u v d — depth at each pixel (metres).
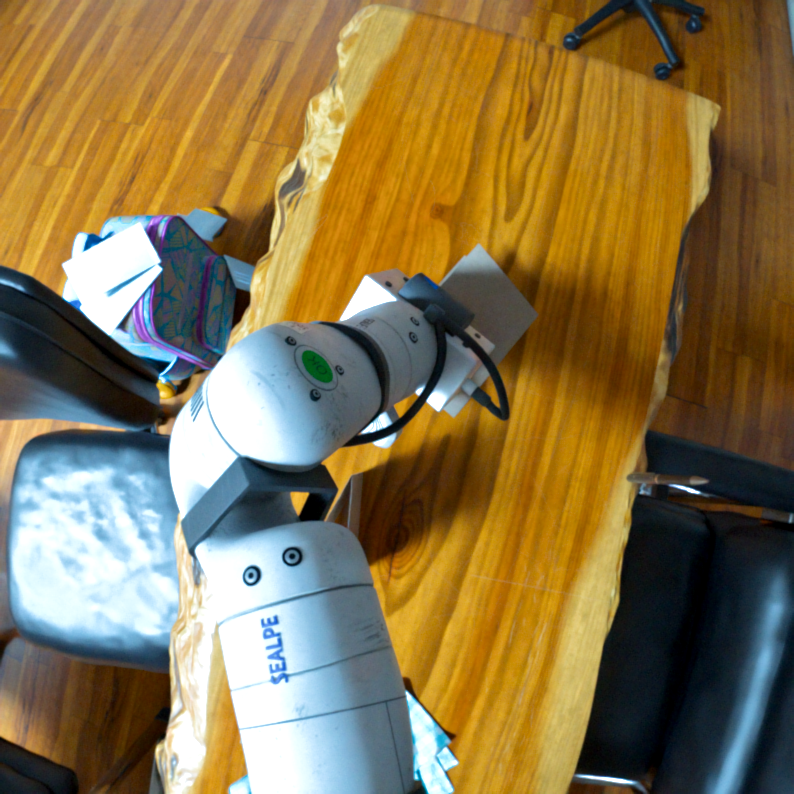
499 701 0.463
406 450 0.501
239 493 0.197
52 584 0.775
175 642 0.496
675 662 0.699
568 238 0.533
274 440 0.201
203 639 0.476
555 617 0.475
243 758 0.454
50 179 1.387
